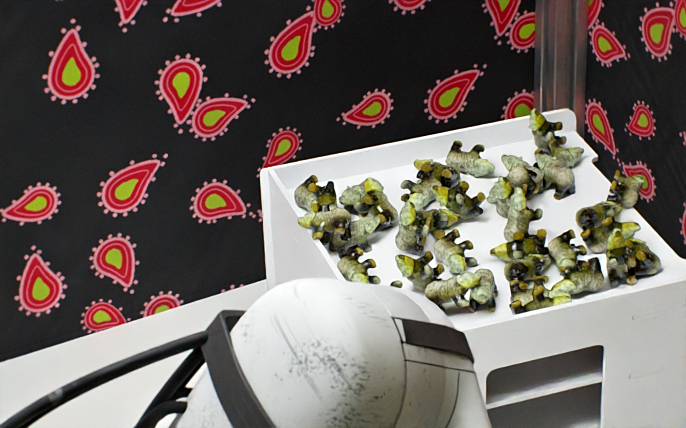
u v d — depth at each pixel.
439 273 1.727
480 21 2.084
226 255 2.060
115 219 1.973
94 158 1.930
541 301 1.668
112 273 2.001
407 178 1.890
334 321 0.933
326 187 1.804
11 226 1.919
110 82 1.901
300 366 0.936
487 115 2.145
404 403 0.950
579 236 1.799
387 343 0.942
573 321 1.674
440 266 1.725
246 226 2.055
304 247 1.791
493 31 2.098
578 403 1.790
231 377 0.959
